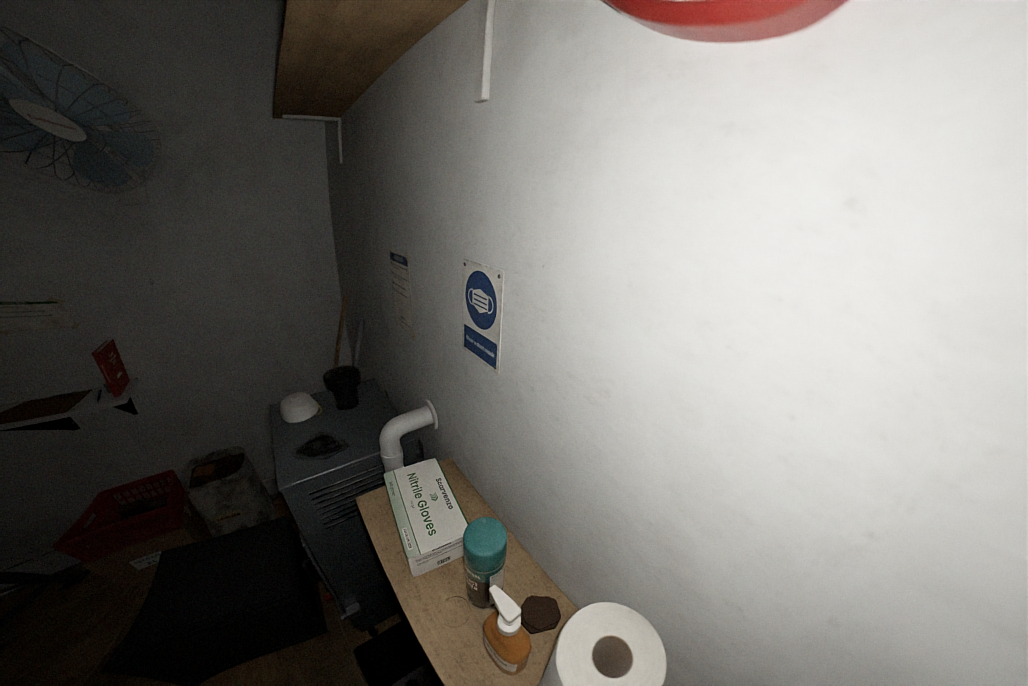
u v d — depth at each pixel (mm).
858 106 124
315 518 783
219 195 1110
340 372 954
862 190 140
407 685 1004
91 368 934
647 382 297
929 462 131
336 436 879
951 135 102
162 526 1116
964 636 130
